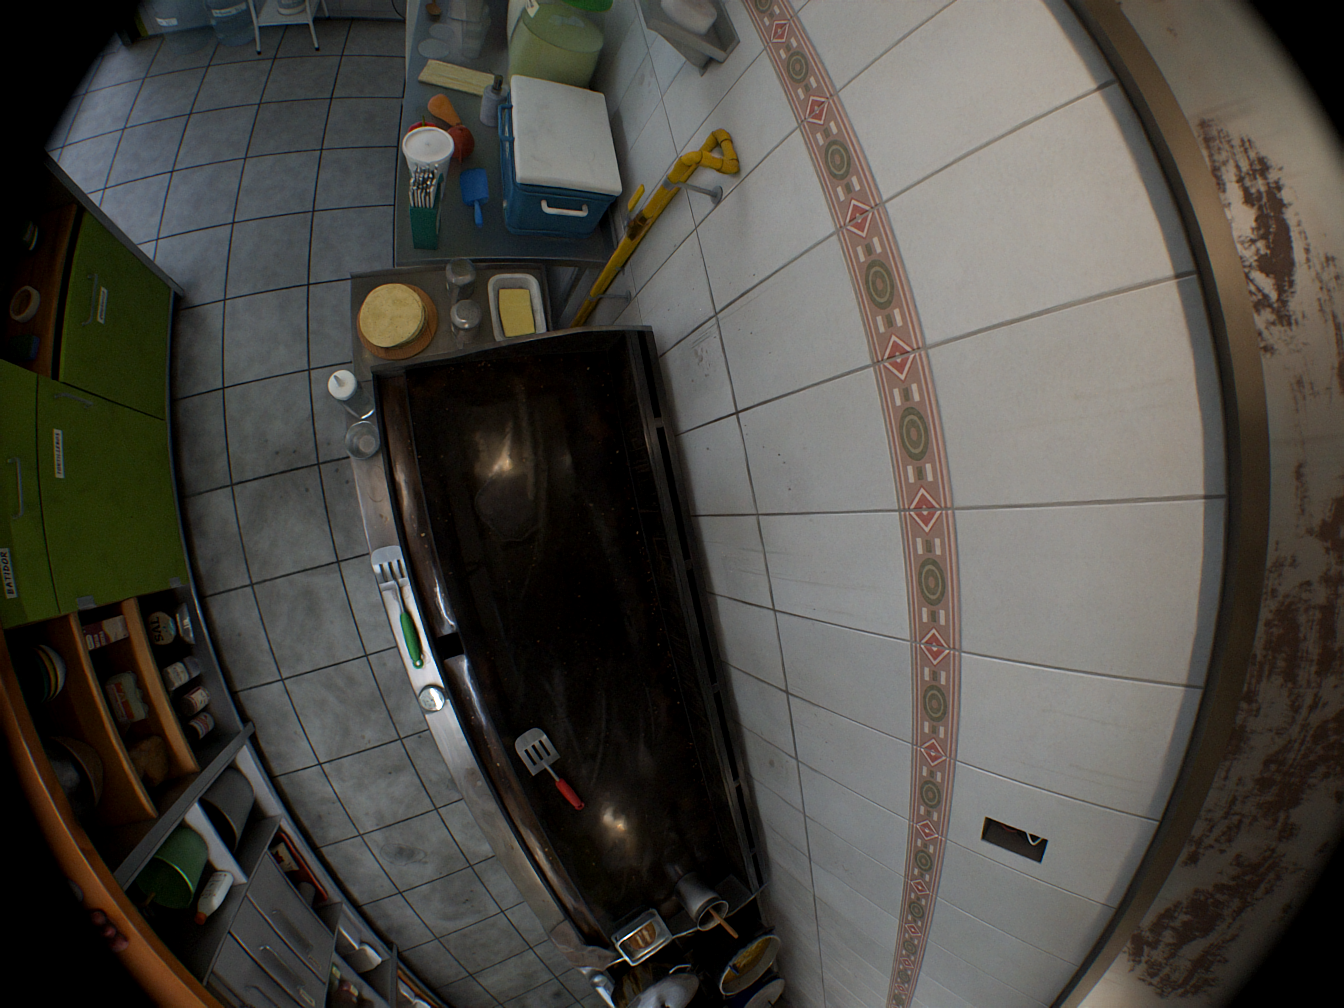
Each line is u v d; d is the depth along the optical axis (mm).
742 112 509
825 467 573
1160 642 223
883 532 508
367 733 1138
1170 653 213
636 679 907
